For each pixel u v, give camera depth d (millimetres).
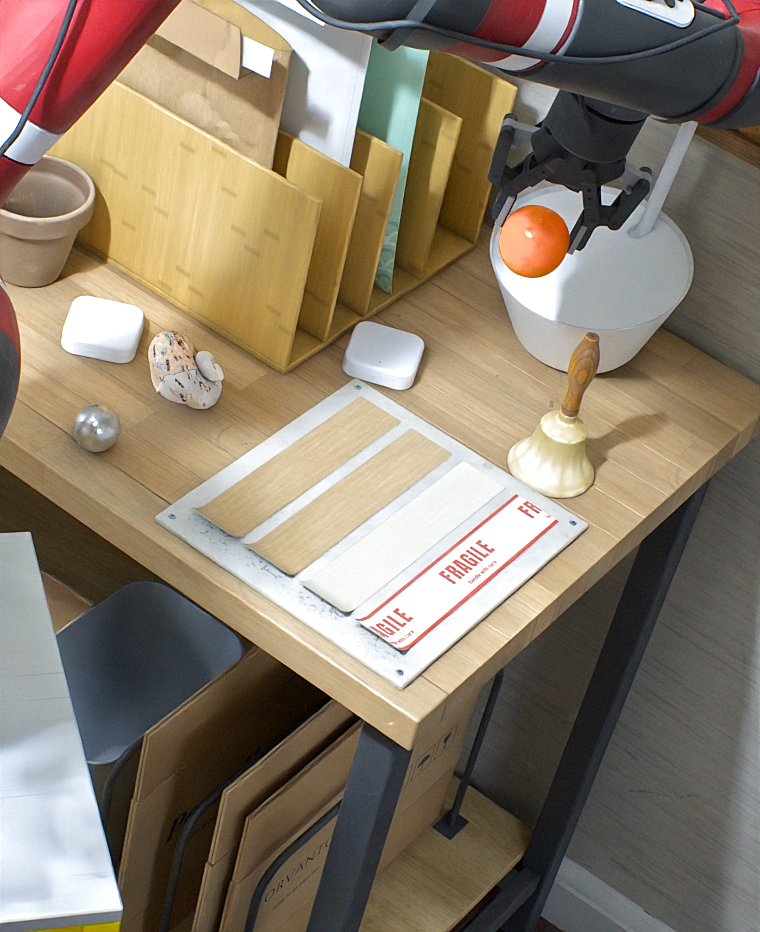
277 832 2167
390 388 2064
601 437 2069
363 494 1932
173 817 2254
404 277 2190
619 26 1419
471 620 1838
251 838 2112
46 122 1461
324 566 1854
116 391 1984
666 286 2077
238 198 1977
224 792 2058
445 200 2254
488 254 2265
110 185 2073
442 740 2475
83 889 1513
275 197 1948
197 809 2190
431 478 1967
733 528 2309
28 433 1918
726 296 2179
